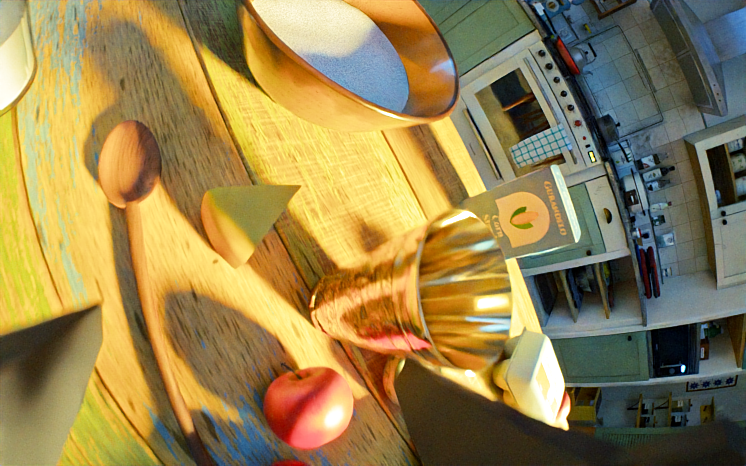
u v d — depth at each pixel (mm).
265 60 175
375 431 264
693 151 1122
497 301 189
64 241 138
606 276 1685
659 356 1466
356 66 262
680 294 1437
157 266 183
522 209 363
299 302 250
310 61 229
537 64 1354
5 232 104
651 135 1419
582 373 1962
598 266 1671
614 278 1994
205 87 229
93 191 157
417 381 71
